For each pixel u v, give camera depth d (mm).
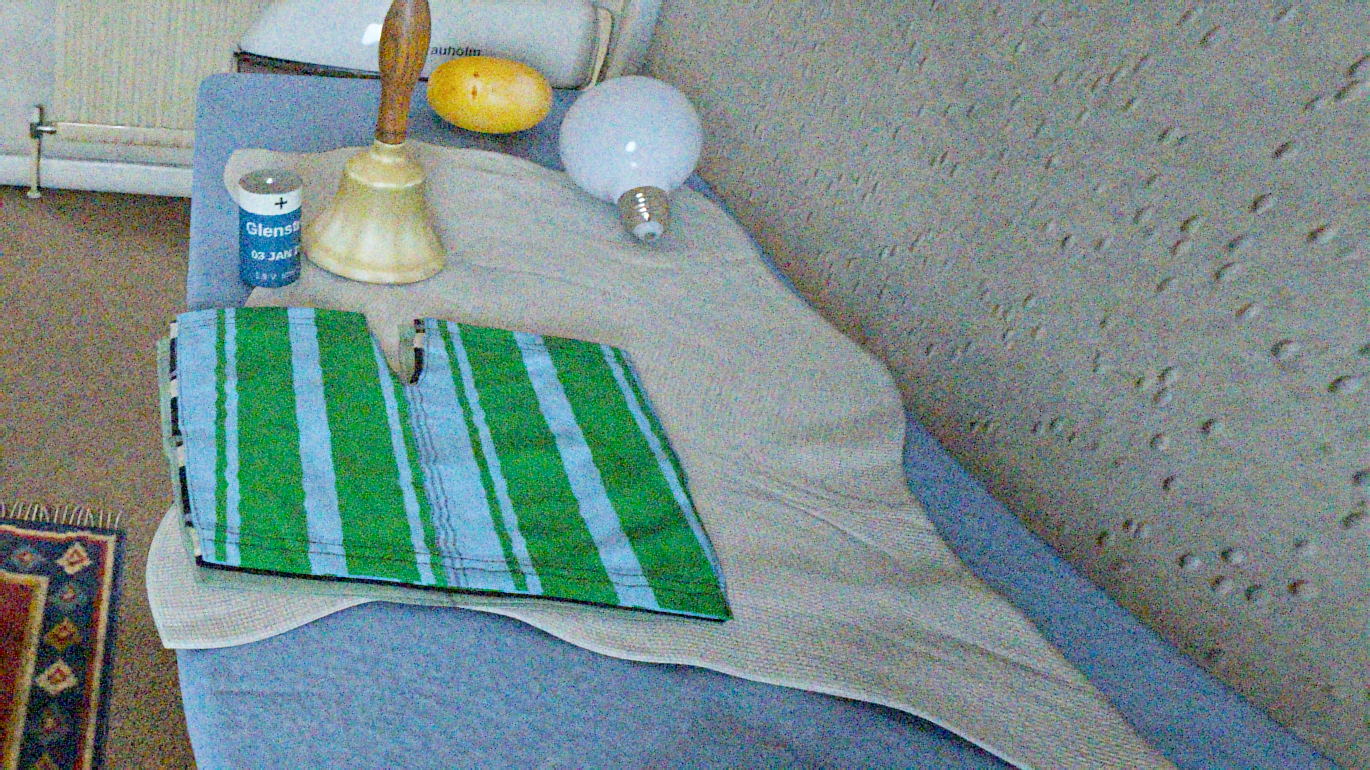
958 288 599
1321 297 467
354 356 572
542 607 434
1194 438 495
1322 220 469
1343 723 468
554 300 635
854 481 507
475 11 930
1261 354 479
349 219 651
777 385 568
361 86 916
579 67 923
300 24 976
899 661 421
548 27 920
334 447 512
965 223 598
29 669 1473
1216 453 489
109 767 1358
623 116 693
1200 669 440
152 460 1839
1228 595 488
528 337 591
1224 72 499
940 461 522
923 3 644
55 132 2567
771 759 387
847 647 425
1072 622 449
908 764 391
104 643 1511
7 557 1643
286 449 510
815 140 729
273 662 417
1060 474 541
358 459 505
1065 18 560
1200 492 494
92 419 1929
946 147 615
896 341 639
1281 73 485
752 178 802
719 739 393
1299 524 471
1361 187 462
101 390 2001
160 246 2455
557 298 637
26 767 1351
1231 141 493
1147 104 521
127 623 1547
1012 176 574
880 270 656
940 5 632
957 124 610
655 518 474
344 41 965
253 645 423
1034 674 425
